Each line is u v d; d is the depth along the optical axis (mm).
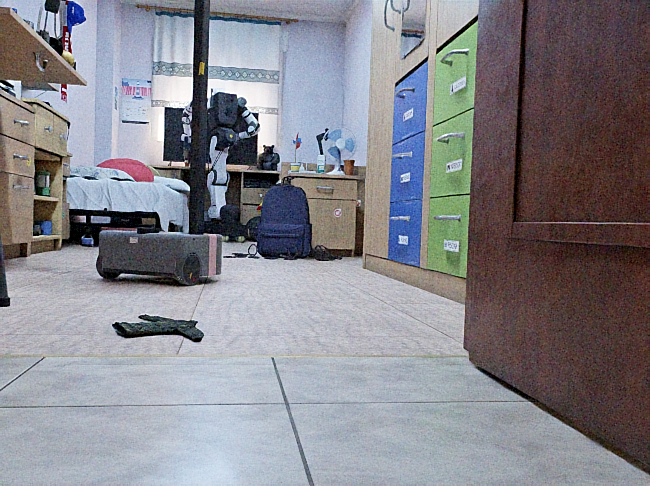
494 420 696
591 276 649
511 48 852
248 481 509
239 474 523
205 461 548
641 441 565
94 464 534
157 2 6804
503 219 860
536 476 542
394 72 2545
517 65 824
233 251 4226
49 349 978
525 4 816
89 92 6138
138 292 1751
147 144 6867
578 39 688
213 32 6868
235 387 793
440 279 1930
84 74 5914
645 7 578
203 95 2017
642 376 566
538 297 757
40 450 561
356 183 3978
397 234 2424
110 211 4149
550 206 735
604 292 626
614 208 614
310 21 7099
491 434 648
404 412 713
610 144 623
